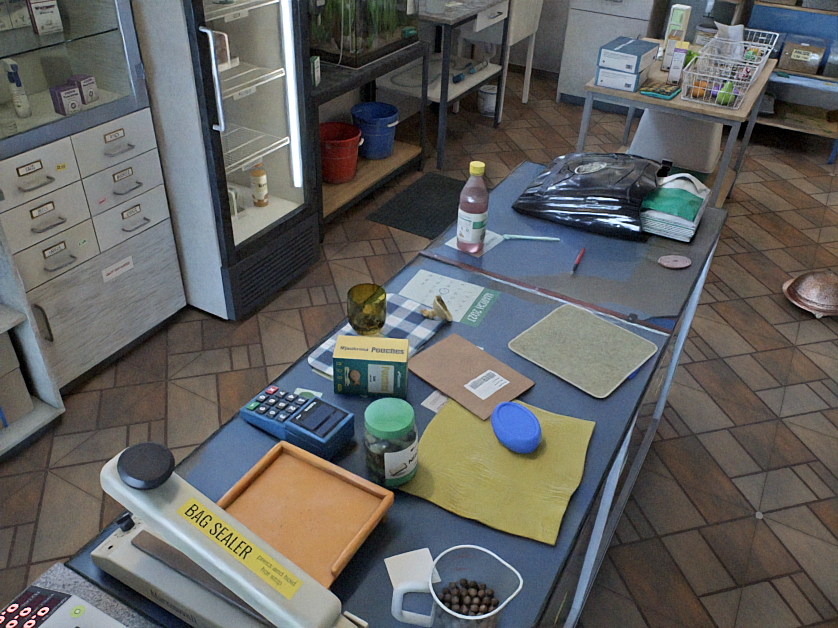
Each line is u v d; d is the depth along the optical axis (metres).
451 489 1.132
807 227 3.905
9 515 2.159
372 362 1.251
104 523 2.149
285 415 1.192
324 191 3.691
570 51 5.115
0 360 2.219
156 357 2.779
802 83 4.406
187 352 2.811
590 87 3.249
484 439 1.224
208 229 2.698
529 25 4.824
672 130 3.761
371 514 1.040
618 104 5.135
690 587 2.062
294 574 0.837
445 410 1.276
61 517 2.161
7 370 2.252
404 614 0.904
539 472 1.169
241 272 2.836
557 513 1.095
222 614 0.892
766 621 1.987
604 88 3.228
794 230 3.870
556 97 5.354
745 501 2.329
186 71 2.352
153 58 2.395
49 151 2.170
